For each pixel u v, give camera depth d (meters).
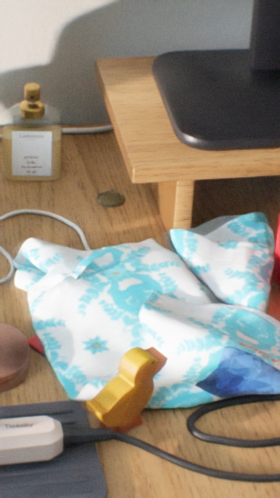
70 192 1.274
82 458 0.982
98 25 1.352
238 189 1.292
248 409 1.040
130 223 1.237
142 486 0.968
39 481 0.959
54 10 1.334
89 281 1.121
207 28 1.375
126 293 1.111
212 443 1.007
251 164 1.167
